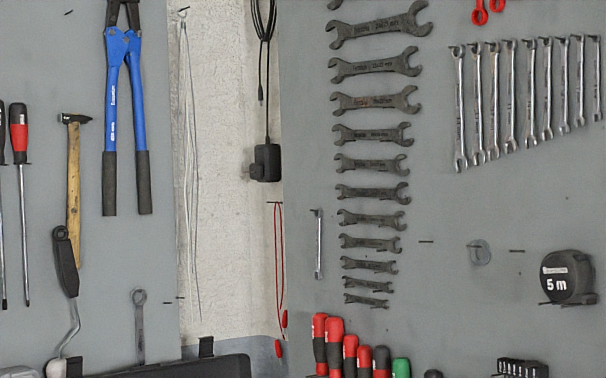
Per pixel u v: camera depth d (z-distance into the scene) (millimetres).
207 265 2195
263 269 2249
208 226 2193
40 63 1958
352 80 1921
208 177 2190
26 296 1938
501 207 1644
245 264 2244
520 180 1609
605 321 1496
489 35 1642
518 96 1602
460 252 1723
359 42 1898
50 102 1971
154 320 2099
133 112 2062
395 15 1816
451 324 1750
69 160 1980
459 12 1692
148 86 2078
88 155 2014
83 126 2007
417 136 1789
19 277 1948
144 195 2052
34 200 1959
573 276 1484
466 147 1697
